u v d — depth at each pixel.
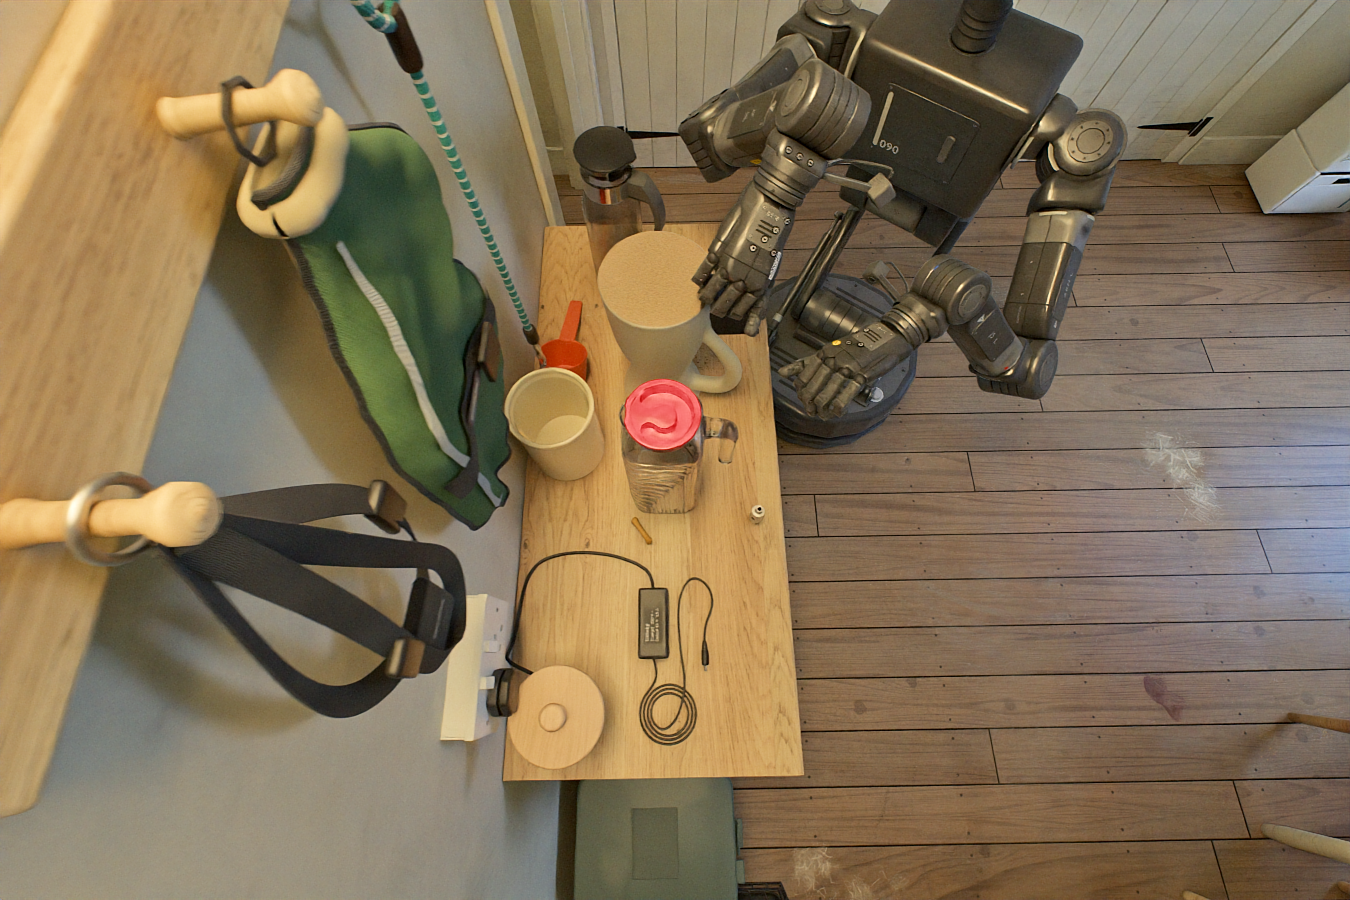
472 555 0.692
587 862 1.120
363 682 0.383
